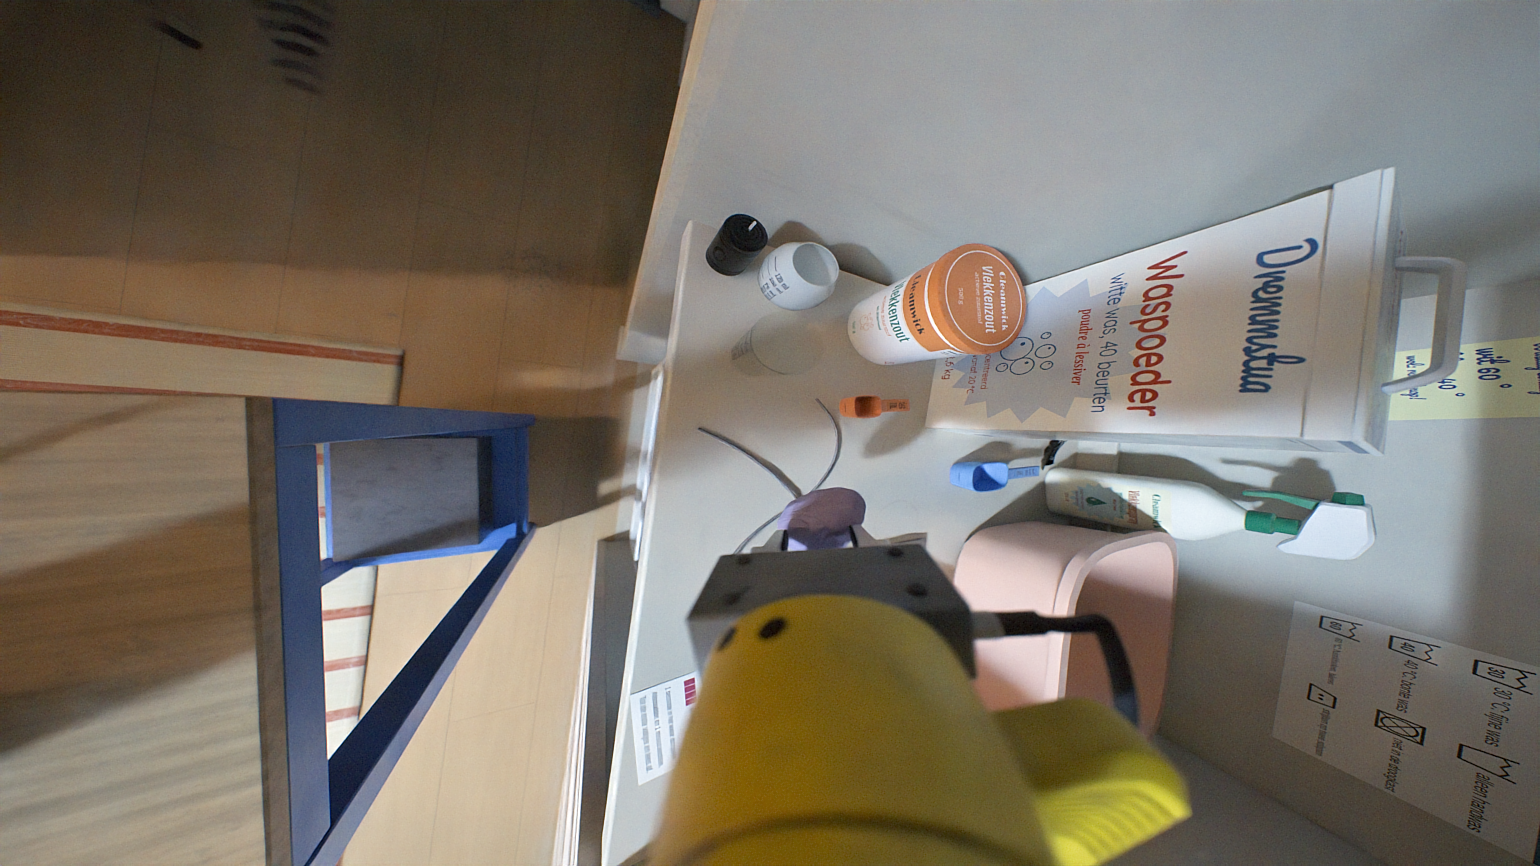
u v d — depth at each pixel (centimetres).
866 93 18.7
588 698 45.6
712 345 29.5
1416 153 19.8
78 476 16.4
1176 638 47.1
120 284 66.3
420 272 84.9
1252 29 14.7
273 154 73.9
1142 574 46.0
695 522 29.6
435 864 91.4
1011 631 11.6
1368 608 35.9
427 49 83.7
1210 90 17.3
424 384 86.2
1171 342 24.3
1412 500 34.6
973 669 11.3
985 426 34.9
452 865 93.0
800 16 15.4
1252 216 22.1
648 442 101.0
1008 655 37.1
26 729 16.0
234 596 18.6
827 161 23.5
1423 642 33.3
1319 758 37.2
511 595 96.1
